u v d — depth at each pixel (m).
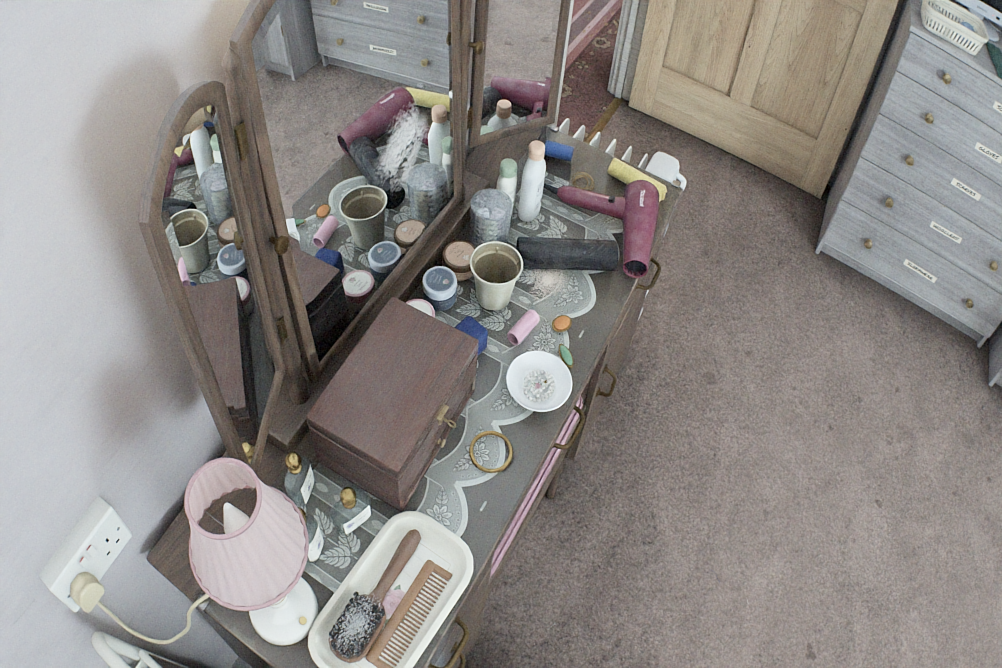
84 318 0.744
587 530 1.860
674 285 2.382
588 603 1.741
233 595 0.733
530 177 1.361
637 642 1.683
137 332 0.844
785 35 2.373
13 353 0.653
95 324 0.765
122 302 0.798
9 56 0.517
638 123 2.892
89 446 0.823
